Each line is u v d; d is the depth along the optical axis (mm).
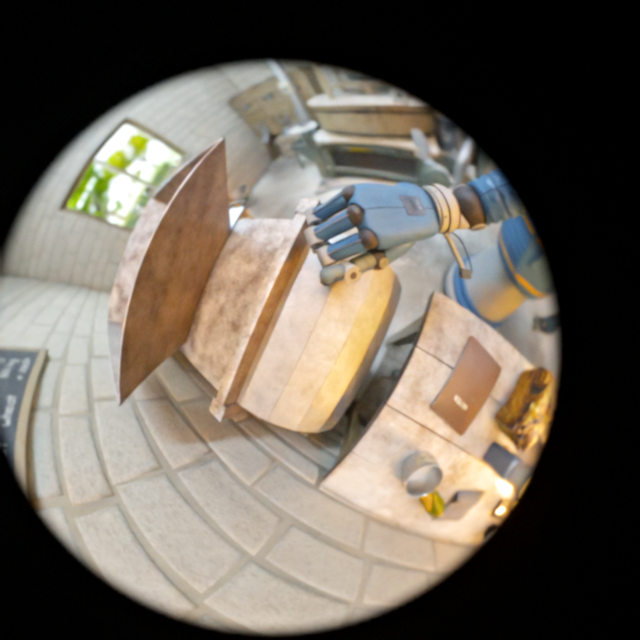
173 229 197
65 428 149
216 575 86
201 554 118
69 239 522
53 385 187
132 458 230
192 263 325
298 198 1401
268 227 366
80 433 176
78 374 292
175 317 366
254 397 391
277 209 1536
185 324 450
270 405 381
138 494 169
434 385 266
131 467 210
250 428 553
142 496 171
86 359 366
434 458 216
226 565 112
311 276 332
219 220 324
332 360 353
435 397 261
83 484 98
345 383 384
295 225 294
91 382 317
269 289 318
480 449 150
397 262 954
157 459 273
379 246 160
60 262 543
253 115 714
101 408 278
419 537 152
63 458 99
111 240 914
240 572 104
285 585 86
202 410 526
